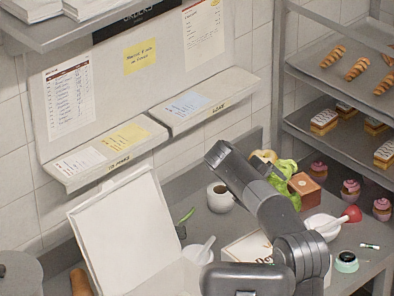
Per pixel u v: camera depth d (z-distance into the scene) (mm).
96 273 2526
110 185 2544
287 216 2154
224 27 2873
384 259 2856
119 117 2733
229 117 3103
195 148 3053
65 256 2819
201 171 3084
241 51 3003
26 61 2422
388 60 3143
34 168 2621
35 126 2536
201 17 2786
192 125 2790
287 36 3128
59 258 2806
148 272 2627
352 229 2959
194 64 2851
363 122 3281
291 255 2073
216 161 2405
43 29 2125
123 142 2678
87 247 2507
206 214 3025
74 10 2135
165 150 2958
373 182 3347
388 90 3030
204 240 2933
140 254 2609
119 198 2562
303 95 3329
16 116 2500
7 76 2425
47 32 2115
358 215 2976
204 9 2780
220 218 3010
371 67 3134
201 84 2896
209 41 2853
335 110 3299
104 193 2521
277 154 3309
